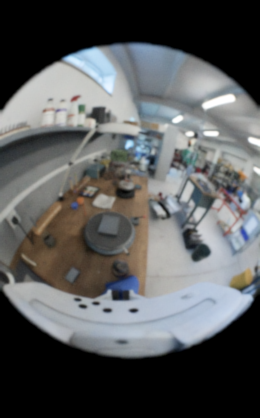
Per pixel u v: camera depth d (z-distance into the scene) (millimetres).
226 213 2425
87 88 413
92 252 396
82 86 347
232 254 1132
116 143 1911
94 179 986
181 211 2159
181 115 2604
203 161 6284
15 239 242
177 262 1149
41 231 390
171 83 802
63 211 560
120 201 745
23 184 309
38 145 336
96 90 534
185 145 7154
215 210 2454
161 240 1460
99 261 368
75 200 671
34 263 234
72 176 807
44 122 235
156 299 58
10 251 176
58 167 589
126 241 426
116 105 1168
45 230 410
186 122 3595
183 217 1990
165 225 1740
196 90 778
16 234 257
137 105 2642
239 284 395
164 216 1785
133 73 692
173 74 496
